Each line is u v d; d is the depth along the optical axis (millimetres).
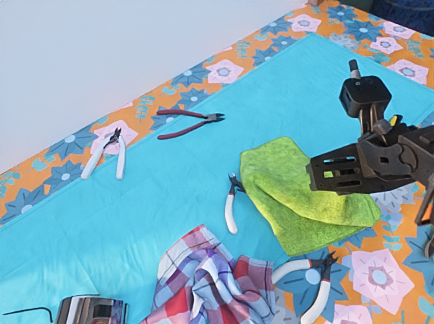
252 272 444
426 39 786
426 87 674
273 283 427
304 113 641
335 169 355
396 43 782
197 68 753
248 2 753
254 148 583
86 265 462
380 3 1794
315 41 800
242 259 449
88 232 495
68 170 575
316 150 579
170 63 699
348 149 359
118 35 568
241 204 514
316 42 797
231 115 647
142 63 645
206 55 765
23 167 584
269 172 514
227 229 488
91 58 559
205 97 686
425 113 626
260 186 494
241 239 477
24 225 508
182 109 665
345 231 475
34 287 446
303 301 420
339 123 619
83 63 555
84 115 625
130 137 620
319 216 460
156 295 423
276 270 432
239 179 545
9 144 552
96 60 569
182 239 462
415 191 517
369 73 711
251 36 829
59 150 607
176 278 443
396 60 739
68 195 540
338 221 455
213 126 629
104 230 496
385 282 431
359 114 341
